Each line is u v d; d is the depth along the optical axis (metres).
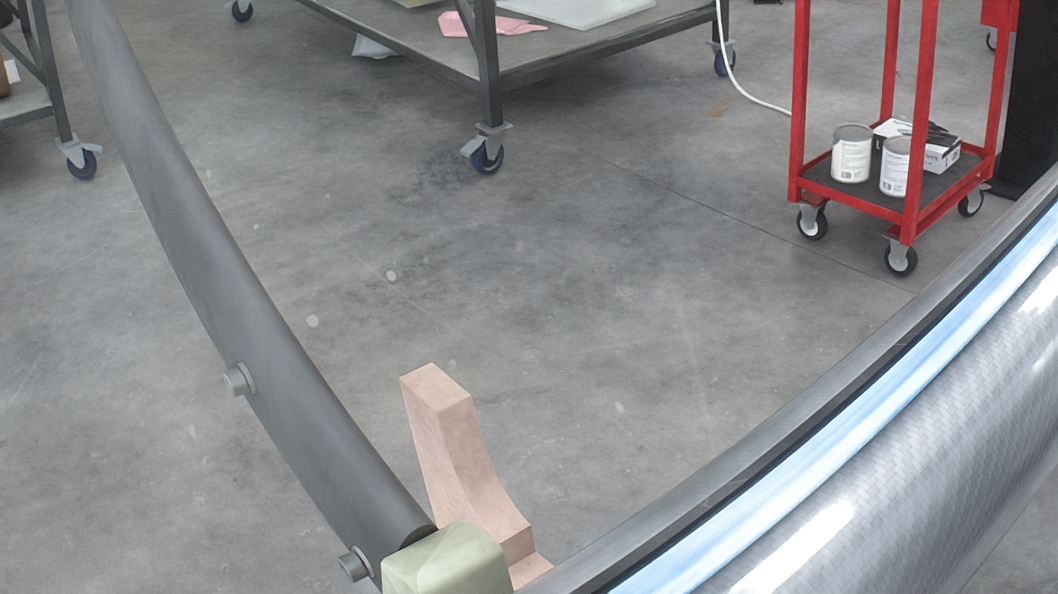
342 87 3.688
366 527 0.295
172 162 0.405
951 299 0.397
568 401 1.901
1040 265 0.433
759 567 0.265
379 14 3.579
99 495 1.415
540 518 1.548
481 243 2.553
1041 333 0.391
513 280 2.374
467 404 0.476
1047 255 0.441
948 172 2.486
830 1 4.765
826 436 0.315
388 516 0.286
